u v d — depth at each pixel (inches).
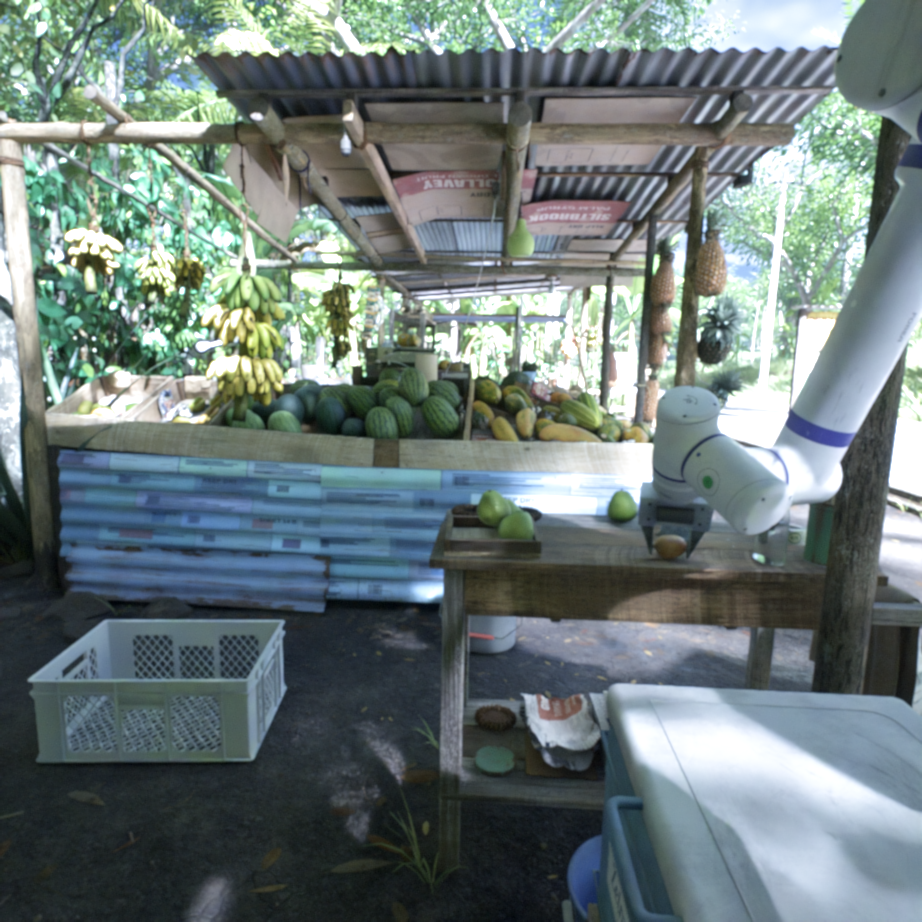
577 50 83.94
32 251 150.36
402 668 89.38
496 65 87.53
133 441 111.23
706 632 103.66
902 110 26.17
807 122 796.85
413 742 71.96
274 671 77.08
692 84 91.32
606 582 49.09
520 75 89.42
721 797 24.39
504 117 103.19
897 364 40.15
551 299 548.44
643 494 45.01
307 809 60.86
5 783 63.71
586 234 165.83
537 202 145.37
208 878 52.54
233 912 49.35
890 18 25.35
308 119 101.67
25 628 100.05
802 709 30.86
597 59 85.96
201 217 267.26
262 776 65.56
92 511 111.99
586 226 158.44
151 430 110.58
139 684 65.94
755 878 20.53
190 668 88.16
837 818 23.37
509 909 50.12
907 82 24.93
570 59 85.48
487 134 98.11
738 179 122.61
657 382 145.24
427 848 56.26
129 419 111.17
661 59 85.32
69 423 111.83
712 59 84.19
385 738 72.62
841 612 43.32
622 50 83.61
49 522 113.84
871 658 52.85
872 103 26.31
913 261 31.53
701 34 613.34
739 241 1105.86
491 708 64.09
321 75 91.66
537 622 106.35
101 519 111.46
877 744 28.07
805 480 37.65
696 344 104.50
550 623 106.04
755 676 63.01
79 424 111.68
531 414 116.71
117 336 205.61
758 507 34.65
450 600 49.62
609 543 53.47
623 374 510.11
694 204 101.51
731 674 89.52
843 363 34.81
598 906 33.62
